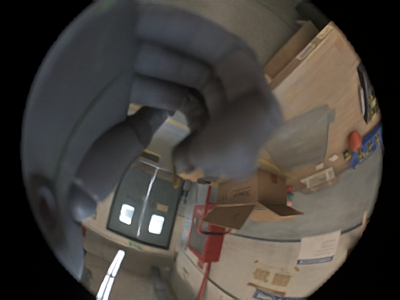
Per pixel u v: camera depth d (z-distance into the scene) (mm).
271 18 295
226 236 1084
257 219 564
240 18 385
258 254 610
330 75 74
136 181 2789
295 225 498
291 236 473
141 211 2499
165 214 2744
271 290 217
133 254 1692
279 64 481
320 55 60
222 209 472
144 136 54
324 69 75
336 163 253
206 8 354
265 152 313
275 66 505
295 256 329
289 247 426
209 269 867
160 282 1069
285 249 442
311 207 453
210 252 957
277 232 601
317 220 357
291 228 514
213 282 710
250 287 380
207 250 960
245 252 735
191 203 2538
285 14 199
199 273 972
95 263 726
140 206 2548
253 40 516
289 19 222
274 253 496
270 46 507
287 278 223
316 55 66
